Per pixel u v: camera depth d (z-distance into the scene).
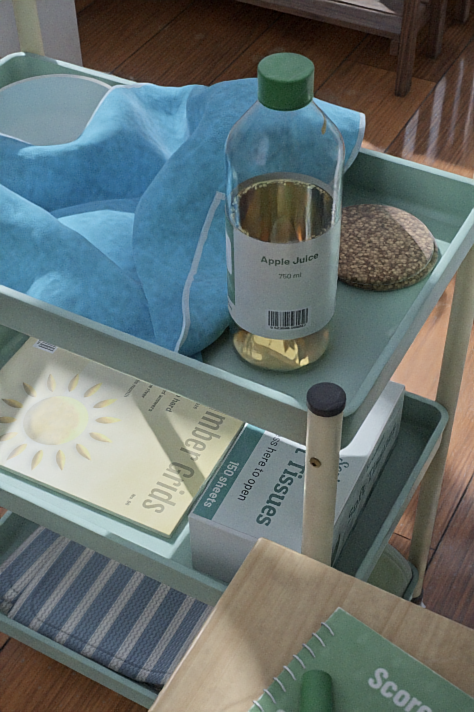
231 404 0.697
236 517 0.863
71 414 1.037
